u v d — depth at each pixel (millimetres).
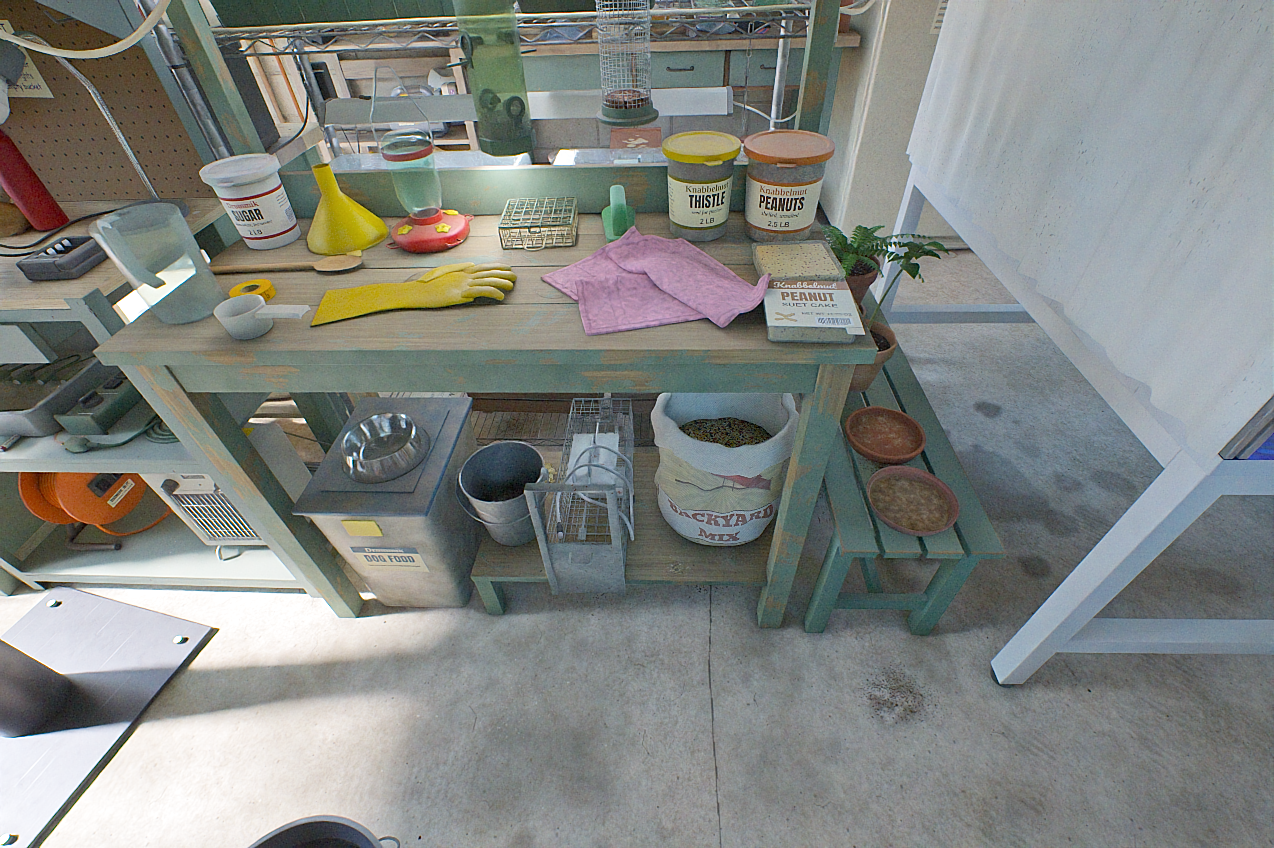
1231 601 1354
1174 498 791
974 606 1370
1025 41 1078
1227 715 1166
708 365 818
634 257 934
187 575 1405
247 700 1255
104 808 1104
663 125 3018
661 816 1072
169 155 1084
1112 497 1602
